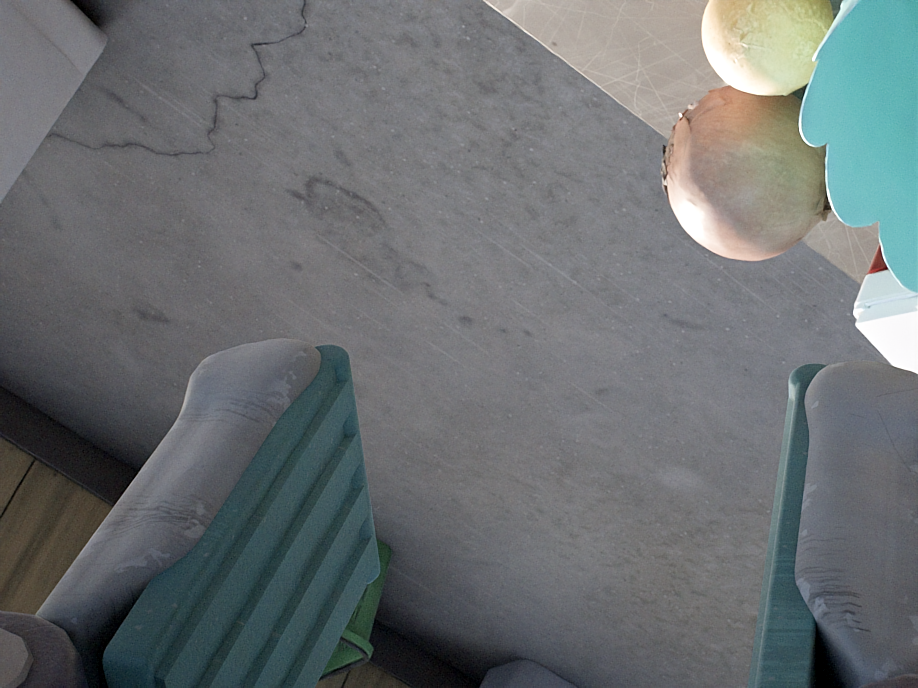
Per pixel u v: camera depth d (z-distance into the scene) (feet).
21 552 12.349
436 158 8.932
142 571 0.453
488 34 8.100
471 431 10.926
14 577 12.266
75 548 12.569
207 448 0.500
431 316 10.069
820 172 2.577
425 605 13.141
